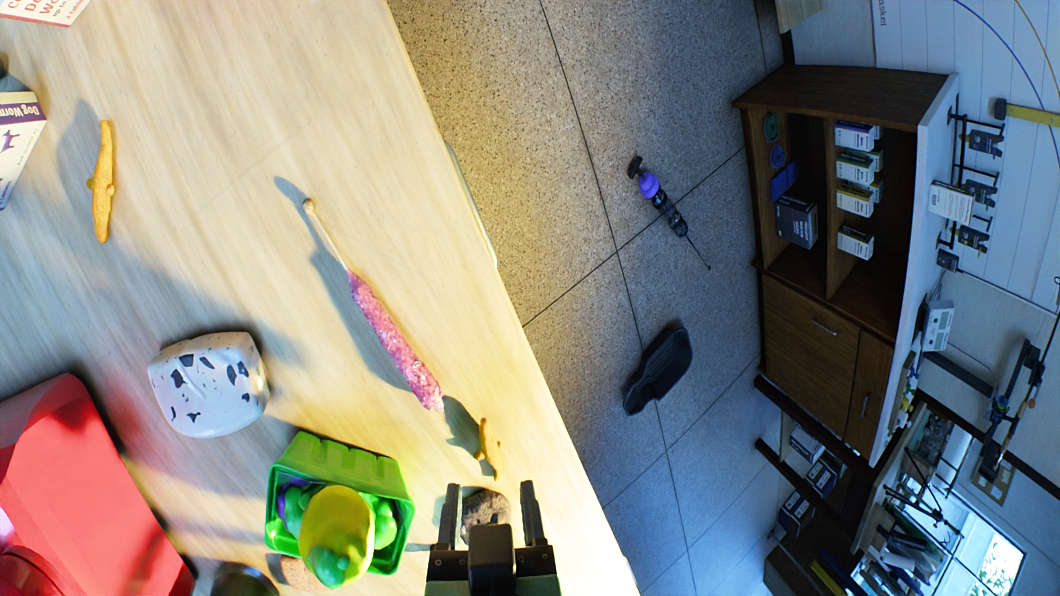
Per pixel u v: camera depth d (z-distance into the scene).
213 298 0.211
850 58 1.103
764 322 1.794
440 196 0.253
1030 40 0.452
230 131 0.191
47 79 0.122
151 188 0.176
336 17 0.197
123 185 0.167
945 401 1.112
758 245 1.623
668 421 1.740
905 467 1.317
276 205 0.214
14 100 0.102
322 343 0.249
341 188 0.228
